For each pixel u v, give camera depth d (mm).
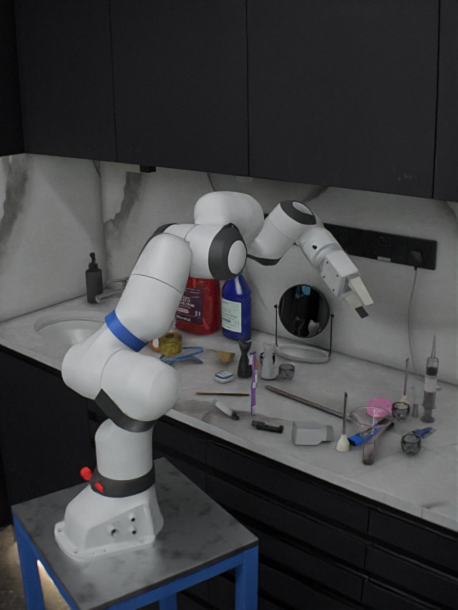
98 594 1268
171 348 2210
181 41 1993
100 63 2238
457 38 1470
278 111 1829
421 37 1524
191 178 2564
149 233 2777
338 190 2165
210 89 1963
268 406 1968
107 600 1252
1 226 2595
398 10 1545
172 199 2652
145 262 1410
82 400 2296
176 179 2615
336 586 1732
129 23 2114
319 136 1763
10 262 2651
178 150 2096
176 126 2080
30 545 1467
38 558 1430
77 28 2274
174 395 1314
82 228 2877
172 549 1389
